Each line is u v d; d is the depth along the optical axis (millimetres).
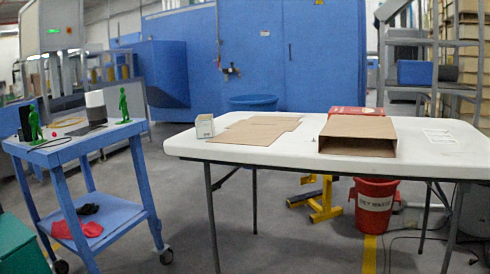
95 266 848
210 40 3875
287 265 1315
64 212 758
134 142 1081
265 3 2702
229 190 2166
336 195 2019
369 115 1030
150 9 12220
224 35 2940
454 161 669
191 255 1389
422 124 1069
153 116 4613
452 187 1969
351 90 2659
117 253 1351
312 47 2663
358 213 1535
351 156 755
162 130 4211
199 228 1648
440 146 794
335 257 1353
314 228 1626
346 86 2664
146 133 3564
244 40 2885
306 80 2775
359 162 733
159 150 3215
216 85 4042
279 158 807
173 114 4450
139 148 1109
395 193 1469
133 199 2000
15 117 1840
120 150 3252
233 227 1663
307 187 2174
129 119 1067
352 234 1538
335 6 2480
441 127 1012
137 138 1096
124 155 3056
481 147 757
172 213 1818
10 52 9620
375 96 6922
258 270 1284
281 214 1801
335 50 2601
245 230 1630
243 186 2231
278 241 1516
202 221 1728
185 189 2188
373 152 773
